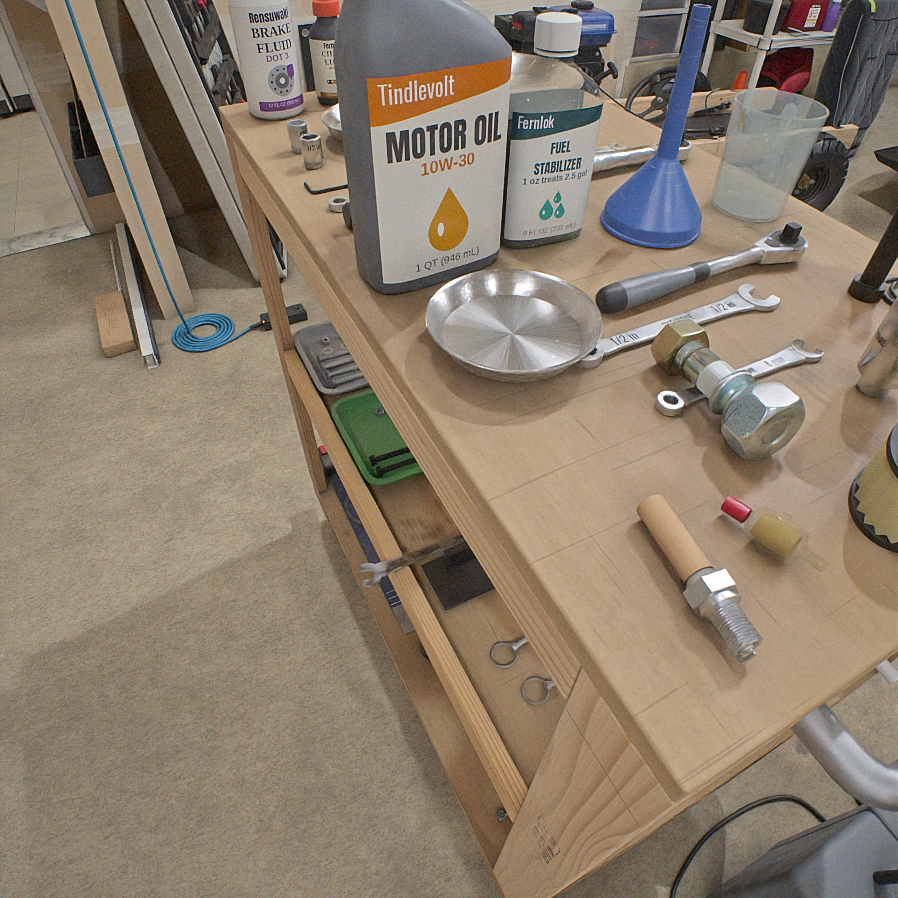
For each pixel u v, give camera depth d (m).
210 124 1.583
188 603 1.191
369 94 0.327
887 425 0.343
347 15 0.315
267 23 0.601
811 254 0.477
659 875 0.882
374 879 0.879
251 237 0.819
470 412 0.347
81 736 1.012
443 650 0.598
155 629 1.152
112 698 1.058
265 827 0.925
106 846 0.899
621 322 0.409
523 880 0.578
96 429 1.521
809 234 0.501
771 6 2.336
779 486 0.311
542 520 0.296
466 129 0.364
